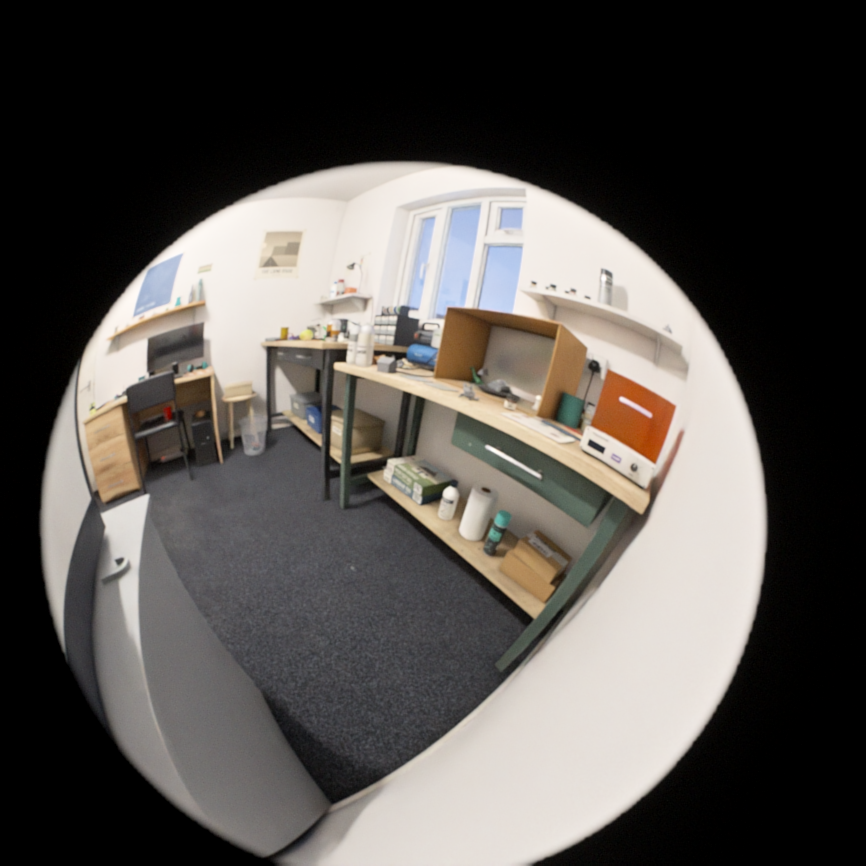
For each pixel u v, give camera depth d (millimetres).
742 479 50
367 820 190
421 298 1390
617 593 300
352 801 440
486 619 1093
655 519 319
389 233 1132
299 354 1353
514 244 775
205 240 745
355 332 976
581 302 568
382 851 78
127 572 179
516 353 896
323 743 623
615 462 450
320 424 1874
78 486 129
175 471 1664
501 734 245
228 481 1640
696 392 245
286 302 1766
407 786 306
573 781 58
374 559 1290
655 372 551
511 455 650
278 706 687
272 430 2442
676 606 95
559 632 711
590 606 486
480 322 886
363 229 1263
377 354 1245
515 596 954
